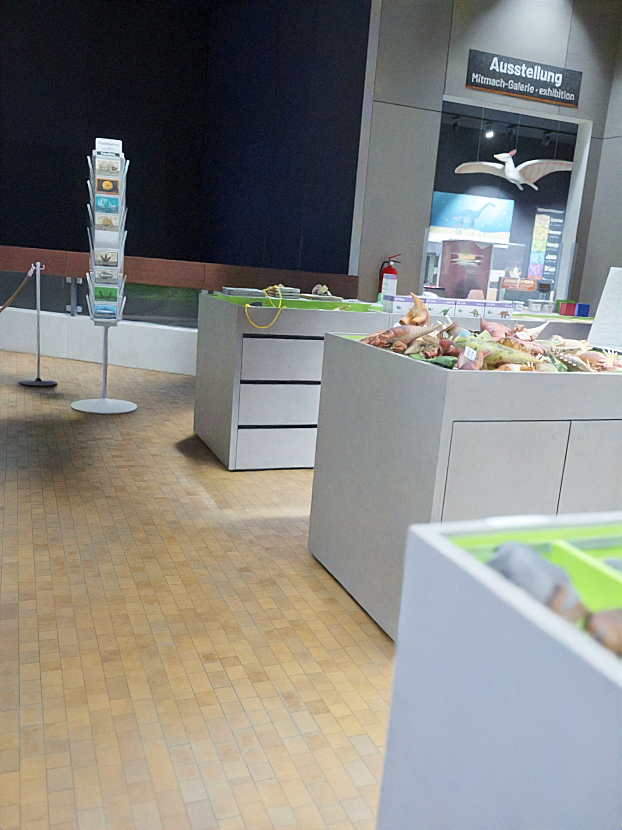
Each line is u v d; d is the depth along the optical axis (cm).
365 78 617.3
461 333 226.9
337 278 634.9
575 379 218.5
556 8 645.0
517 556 74.1
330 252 688.6
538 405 215.7
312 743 183.4
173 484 374.7
